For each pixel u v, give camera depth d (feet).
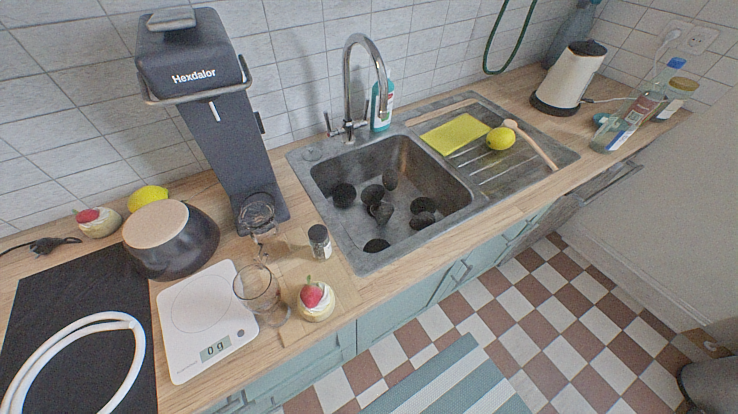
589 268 5.268
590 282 5.086
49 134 1.925
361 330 2.858
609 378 4.109
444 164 2.794
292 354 1.730
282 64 2.407
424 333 4.505
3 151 1.863
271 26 2.163
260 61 2.298
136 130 2.182
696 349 4.367
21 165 1.964
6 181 1.984
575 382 4.075
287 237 2.214
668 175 3.905
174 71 1.265
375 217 2.851
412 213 3.035
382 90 1.984
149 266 1.843
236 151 2.104
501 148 2.859
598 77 4.049
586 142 3.049
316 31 2.361
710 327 4.461
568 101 3.248
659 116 3.228
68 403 1.519
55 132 1.934
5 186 2.001
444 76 3.550
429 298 3.799
